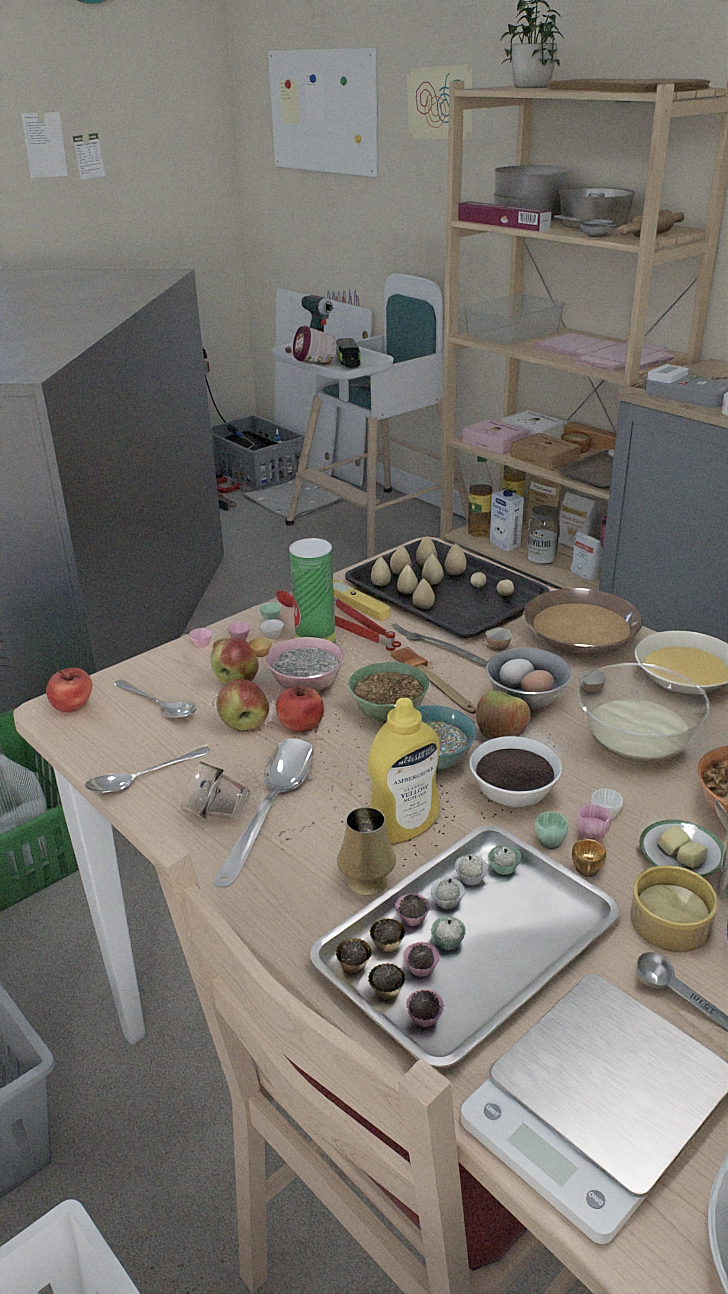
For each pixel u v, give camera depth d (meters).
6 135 3.523
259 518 3.924
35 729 1.456
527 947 1.086
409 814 1.216
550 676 1.451
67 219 3.778
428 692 1.517
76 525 2.301
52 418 2.149
